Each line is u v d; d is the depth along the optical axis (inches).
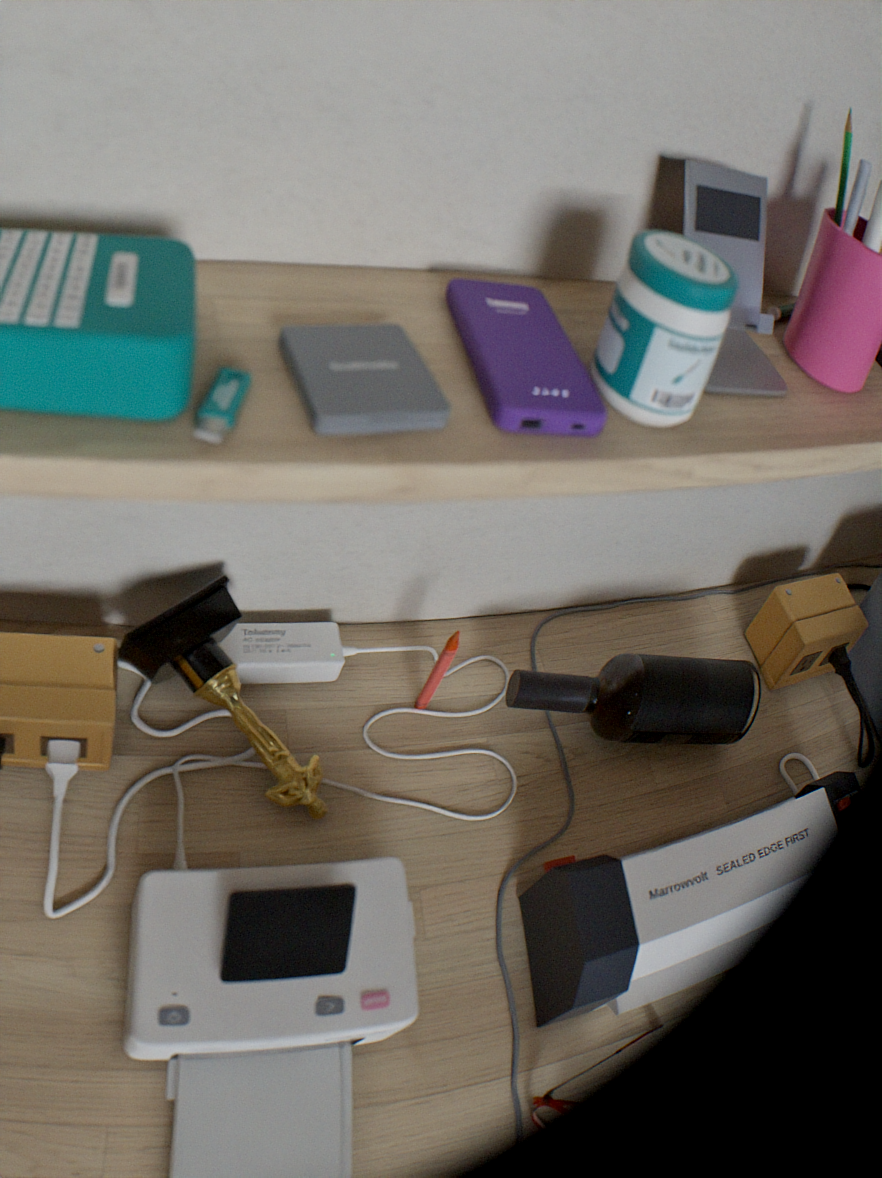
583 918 14.22
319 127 19.18
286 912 15.94
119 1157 12.83
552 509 24.64
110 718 22.32
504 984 15.32
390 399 15.32
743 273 16.33
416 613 27.67
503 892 17.88
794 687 20.79
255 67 18.62
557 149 18.51
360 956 15.53
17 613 29.11
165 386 15.19
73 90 19.40
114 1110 14.12
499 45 17.42
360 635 27.52
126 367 15.08
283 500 14.99
